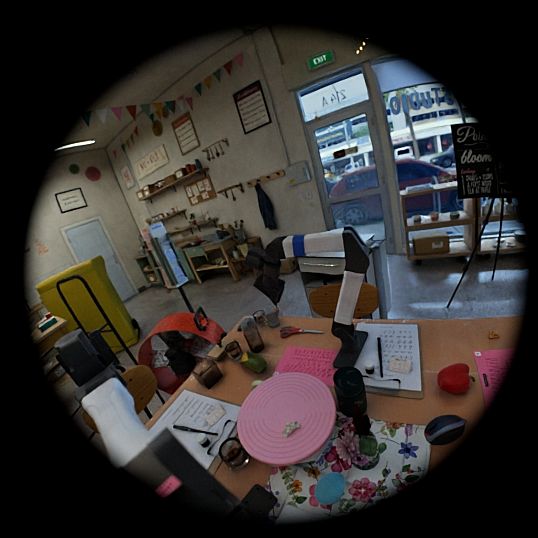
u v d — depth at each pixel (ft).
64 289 7.973
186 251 14.359
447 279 7.355
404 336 2.539
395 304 7.068
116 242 16.605
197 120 11.548
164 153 13.458
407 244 8.611
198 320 5.182
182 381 5.356
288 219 12.017
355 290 2.182
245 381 2.664
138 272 18.078
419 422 1.629
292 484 1.491
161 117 12.388
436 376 1.950
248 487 1.542
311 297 4.261
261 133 10.503
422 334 2.493
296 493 1.419
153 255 7.311
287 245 2.181
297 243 2.153
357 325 2.984
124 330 9.390
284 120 9.782
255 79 9.377
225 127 11.101
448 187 7.083
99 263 9.347
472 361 1.928
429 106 7.428
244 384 2.623
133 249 17.814
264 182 11.637
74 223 13.915
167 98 11.621
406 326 2.676
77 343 1.065
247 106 10.108
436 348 2.243
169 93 11.418
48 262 12.376
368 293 3.866
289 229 12.264
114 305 9.056
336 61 7.661
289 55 8.518
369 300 3.900
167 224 16.418
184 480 0.578
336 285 4.064
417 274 8.286
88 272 8.358
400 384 1.998
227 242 13.263
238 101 10.158
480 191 4.680
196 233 15.511
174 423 2.296
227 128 11.083
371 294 3.844
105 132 13.273
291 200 11.458
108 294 8.881
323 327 3.194
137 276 17.978
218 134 11.445
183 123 11.949
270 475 1.600
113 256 16.361
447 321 2.531
